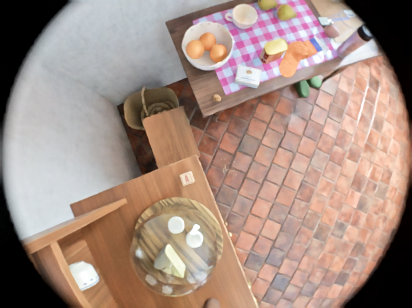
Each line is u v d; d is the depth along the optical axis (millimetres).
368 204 1542
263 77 768
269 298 1510
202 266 619
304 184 1548
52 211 561
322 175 1553
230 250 644
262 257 1526
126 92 1424
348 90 1580
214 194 1546
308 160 1556
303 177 1556
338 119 1570
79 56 851
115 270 641
